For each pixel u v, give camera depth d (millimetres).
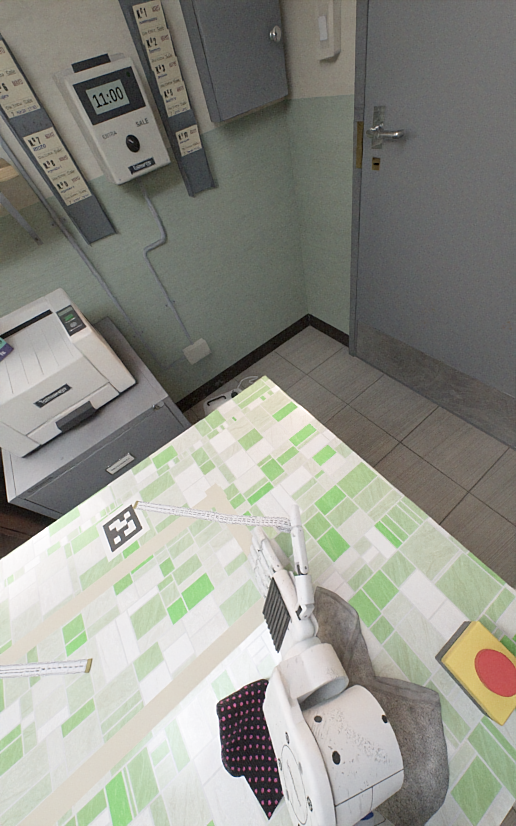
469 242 901
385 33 762
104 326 1141
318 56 926
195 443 687
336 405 1571
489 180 776
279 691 288
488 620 407
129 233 1082
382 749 262
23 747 422
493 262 883
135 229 1086
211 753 382
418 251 1046
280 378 1769
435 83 745
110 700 434
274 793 348
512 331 959
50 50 755
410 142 865
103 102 785
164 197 1086
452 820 317
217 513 574
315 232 1447
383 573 463
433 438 1355
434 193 896
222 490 601
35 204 893
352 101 961
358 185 1072
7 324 848
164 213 1114
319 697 338
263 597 444
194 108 995
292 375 1765
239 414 713
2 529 703
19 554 604
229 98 967
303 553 375
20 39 720
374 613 435
